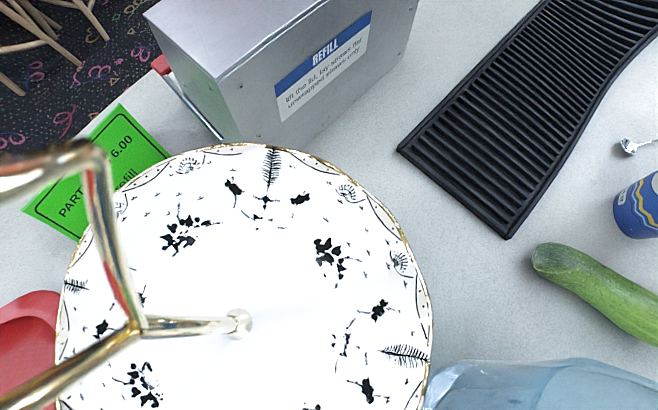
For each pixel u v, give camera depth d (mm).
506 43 429
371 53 345
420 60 421
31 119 1521
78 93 1566
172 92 402
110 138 309
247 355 181
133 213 192
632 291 297
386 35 341
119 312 181
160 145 356
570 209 368
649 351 323
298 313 188
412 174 376
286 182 200
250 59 220
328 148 384
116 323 179
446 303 336
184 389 175
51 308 306
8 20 1684
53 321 303
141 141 337
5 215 354
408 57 422
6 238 346
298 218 199
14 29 1672
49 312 305
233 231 200
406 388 167
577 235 359
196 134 386
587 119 391
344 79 341
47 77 1596
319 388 176
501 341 326
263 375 178
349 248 192
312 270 194
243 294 190
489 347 325
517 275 345
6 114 1525
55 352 165
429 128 389
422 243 354
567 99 403
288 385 177
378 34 327
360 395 170
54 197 287
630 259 351
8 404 56
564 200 370
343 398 171
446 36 434
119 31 1684
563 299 338
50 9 1724
